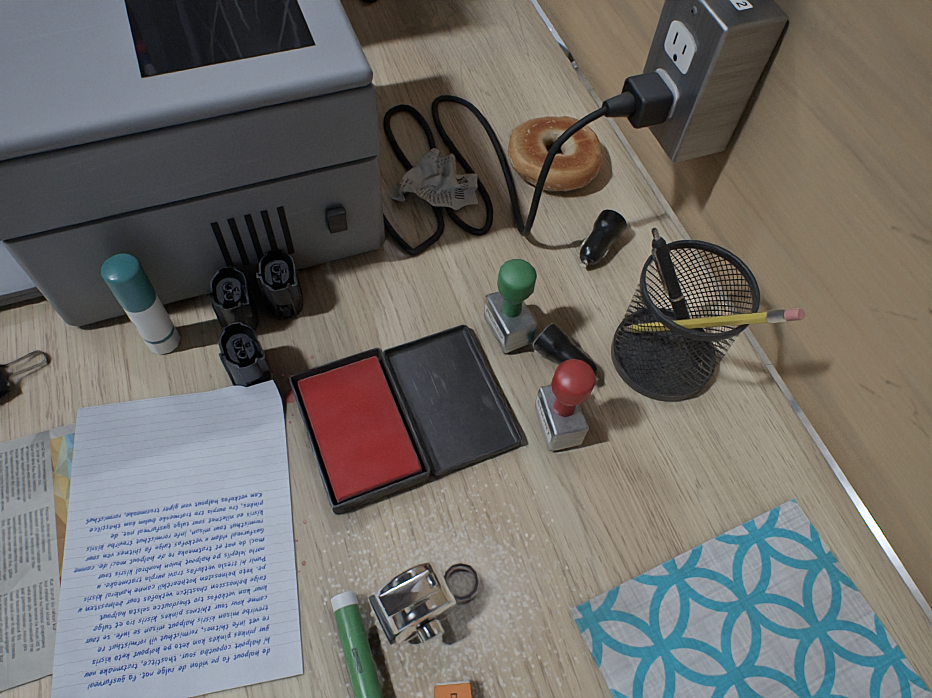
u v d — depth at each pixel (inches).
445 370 21.91
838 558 19.63
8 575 18.26
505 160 26.53
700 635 18.25
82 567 18.43
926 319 16.64
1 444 20.05
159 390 21.20
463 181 25.53
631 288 24.02
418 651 17.87
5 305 22.44
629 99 20.30
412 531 19.42
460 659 17.83
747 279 19.82
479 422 21.06
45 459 19.89
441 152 26.84
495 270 24.12
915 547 18.89
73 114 16.69
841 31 16.74
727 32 17.68
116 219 18.99
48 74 17.34
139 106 16.94
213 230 20.54
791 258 20.47
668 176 25.44
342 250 23.36
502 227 25.11
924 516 18.31
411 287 23.59
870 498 20.02
